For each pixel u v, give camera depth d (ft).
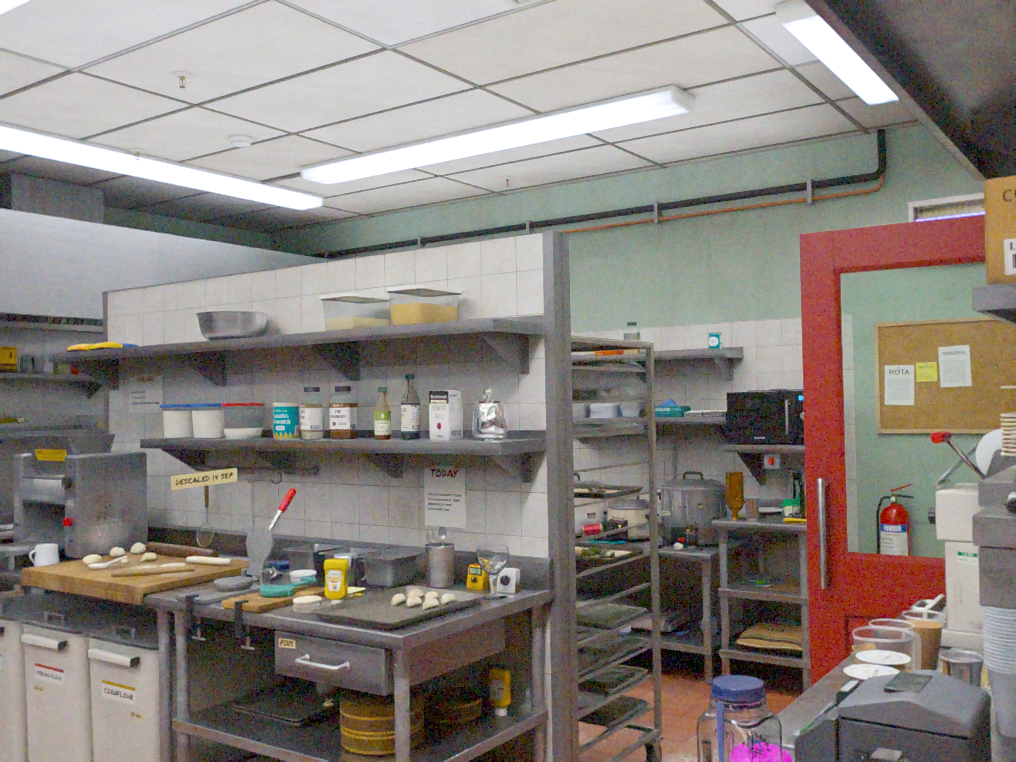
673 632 18.009
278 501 13.138
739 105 15.531
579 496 12.396
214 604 10.086
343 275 12.477
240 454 13.586
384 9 11.500
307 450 11.559
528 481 10.805
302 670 9.260
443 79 14.019
